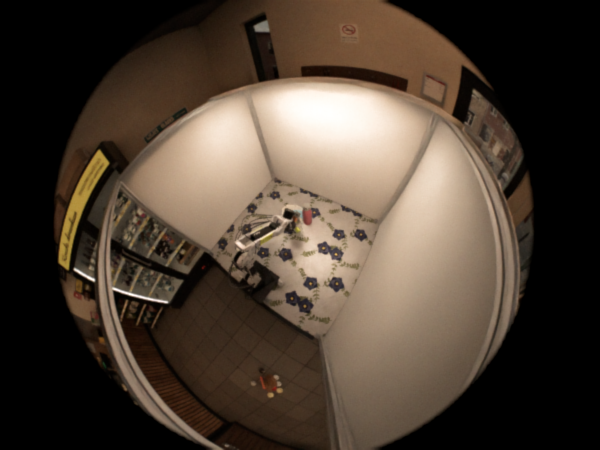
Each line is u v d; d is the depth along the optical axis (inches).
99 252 3.16
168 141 19.58
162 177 22.20
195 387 31.47
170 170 23.27
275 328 53.28
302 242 42.60
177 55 16.04
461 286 3.84
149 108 25.35
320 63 23.72
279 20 11.26
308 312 32.44
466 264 4.11
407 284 10.73
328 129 27.98
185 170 26.68
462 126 4.86
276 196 53.12
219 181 37.15
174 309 59.21
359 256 37.96
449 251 6.41
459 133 5.05
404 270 12.89
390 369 4.92
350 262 37.54
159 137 16.86
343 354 13.31
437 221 9.58
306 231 44.26
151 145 16.09
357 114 21.25
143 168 17.22
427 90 13.52
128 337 25.39
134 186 16.73
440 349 2.64
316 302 33.52
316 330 29.72
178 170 25.07
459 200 6.44
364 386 5.34
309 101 24.05
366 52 14.72
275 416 24.78
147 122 28.58
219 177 36.52
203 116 23.19
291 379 39.01
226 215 45.42
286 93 24.51
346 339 16.27
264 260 41.21
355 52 16.20
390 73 16.65
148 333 45.49
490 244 2.39
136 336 32.54
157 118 31.68
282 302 34.55
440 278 6.29
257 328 53.77
